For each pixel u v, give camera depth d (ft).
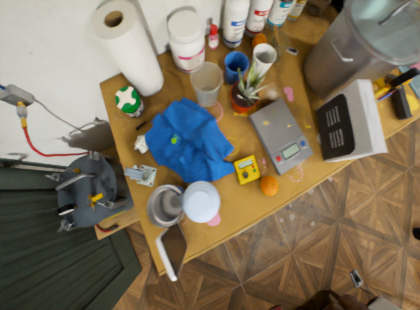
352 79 1.320
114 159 2.239
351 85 1.198
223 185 1.518
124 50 1.082
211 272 3.864
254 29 1.721
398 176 4.348
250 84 1.365
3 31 0.956
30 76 1.288
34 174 2.397
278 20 1.731
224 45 1.818
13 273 1.629
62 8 1.022
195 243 1.417
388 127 1.647
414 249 3.956
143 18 1.364
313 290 3.779
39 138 1.973
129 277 3.268
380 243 3.992
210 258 3.928
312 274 3.853
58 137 2.149
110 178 1.959
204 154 1.482
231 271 3.871
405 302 3.702
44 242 2.089
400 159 4.448
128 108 1.408
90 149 2.868
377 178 4.333
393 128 1.646
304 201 4.207
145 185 1.511
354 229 4.065
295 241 4.011
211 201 0.819
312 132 1.625
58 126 1.972
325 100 1.698
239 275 3.853
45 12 0.992
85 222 1.856
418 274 3.831
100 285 2.586
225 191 1.507
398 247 3.969
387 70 1.150
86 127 2.281
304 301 3.731
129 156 1.562
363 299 3.727
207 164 1.502
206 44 1.819
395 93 1.664
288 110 1.591
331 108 1.431
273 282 3.821
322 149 1.578
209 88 1.708
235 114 1.650
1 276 1.525
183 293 3.762
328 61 1.385
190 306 3.706
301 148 1.529
